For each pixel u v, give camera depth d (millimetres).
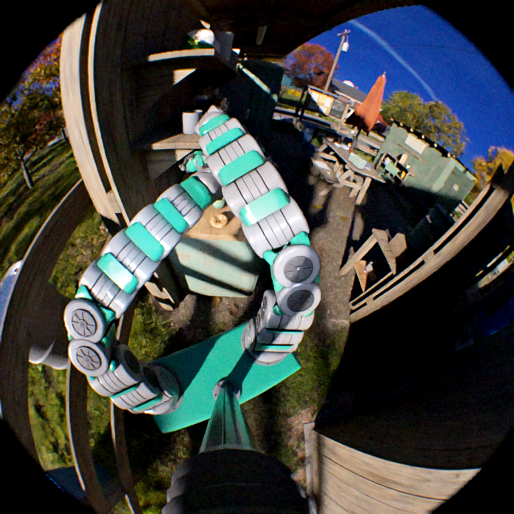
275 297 397
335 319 1631
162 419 365
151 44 225
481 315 2014
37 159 2833
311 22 539
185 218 341
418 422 475
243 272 1189
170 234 314
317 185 3156
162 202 303
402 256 1182
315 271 324
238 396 466
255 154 271
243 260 1072
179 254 985
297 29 838
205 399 444
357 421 889
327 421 1039
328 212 2671
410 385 1247
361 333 1579
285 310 360
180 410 402
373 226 2775
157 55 212
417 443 297
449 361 1274
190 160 568
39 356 390
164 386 345
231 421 128
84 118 215
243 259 1064
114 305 243
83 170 340
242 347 572
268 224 294
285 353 519
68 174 2115
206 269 1135
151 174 637
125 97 295
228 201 286
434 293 1558
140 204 619
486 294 1382
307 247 304
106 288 235
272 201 280
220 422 125
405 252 1151
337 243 2279
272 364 553
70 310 185
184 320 1367
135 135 445
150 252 286
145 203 665
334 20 439
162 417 370
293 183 2988
